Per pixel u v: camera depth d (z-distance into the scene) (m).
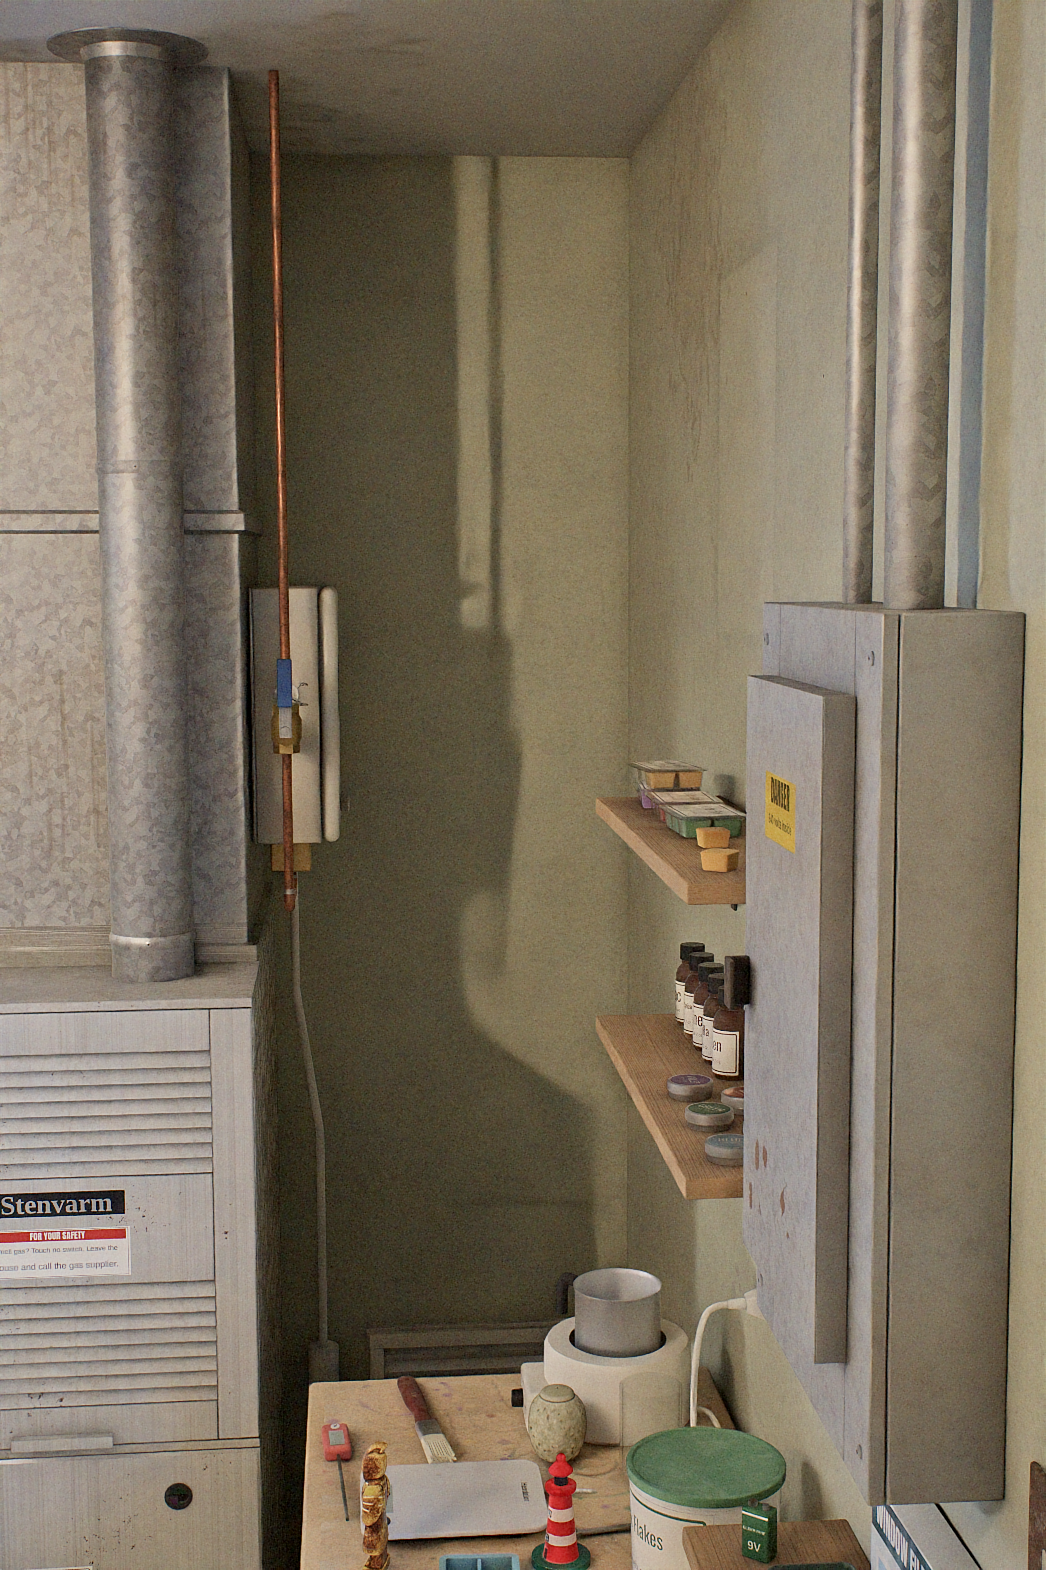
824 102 1.763
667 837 1.943
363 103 2.605
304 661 2.582
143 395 2.326
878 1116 1.285
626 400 3.003
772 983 1.475
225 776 2.510
